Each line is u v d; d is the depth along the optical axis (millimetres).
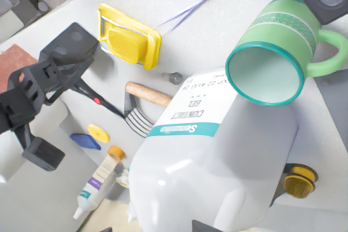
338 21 403
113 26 572
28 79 428
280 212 765
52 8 2210
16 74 449
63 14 658
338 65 353
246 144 436
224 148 412
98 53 697
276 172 486
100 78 765
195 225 137
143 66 626
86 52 638
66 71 548
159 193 424
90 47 645
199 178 417
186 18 514
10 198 1015
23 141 458
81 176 1183
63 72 545
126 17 568
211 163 407
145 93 680
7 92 449
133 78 701
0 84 790
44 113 913
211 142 414
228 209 411
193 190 427
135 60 600
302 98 518
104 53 686
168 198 421
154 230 423
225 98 460
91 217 1203
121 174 1086
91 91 816
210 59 553
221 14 477
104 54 689
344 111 489
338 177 612
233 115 438
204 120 446
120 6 565
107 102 832
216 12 479
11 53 827
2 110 443
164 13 528
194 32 527
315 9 300
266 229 753
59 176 1127
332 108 495
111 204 1194
